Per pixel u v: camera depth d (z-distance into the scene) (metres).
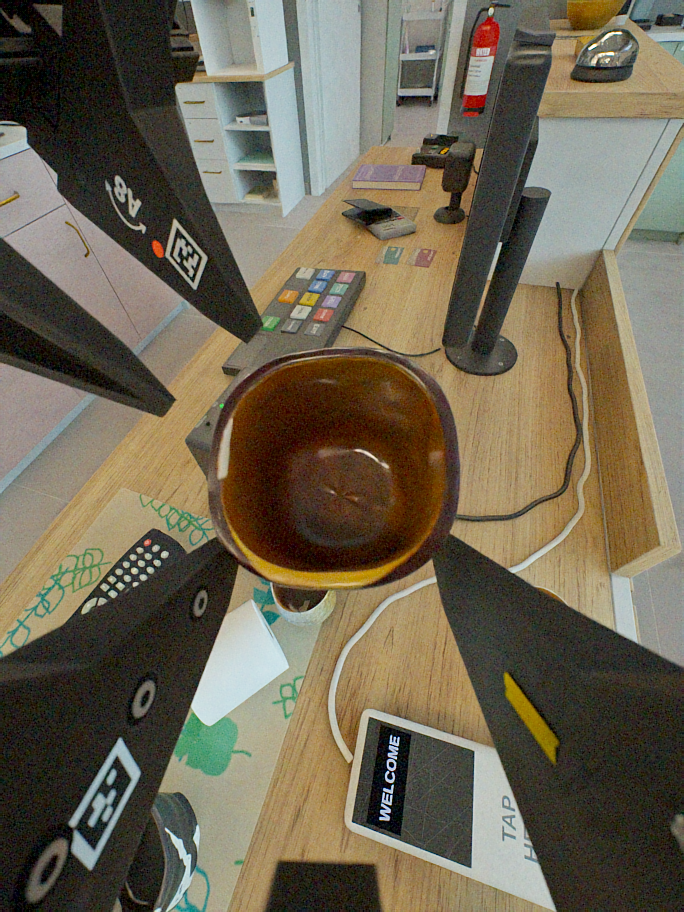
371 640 0.375
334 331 0.653
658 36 1.698
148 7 0.084
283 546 0.122
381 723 0.309
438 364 0.621
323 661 0.366
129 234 0.112
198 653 0.084
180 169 0.095
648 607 1.064
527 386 0.578
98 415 1.682
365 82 3.322
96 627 0.062
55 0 0.095
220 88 2.445
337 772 0.315
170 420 0.580
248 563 0.080
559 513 0.446
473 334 0.648
